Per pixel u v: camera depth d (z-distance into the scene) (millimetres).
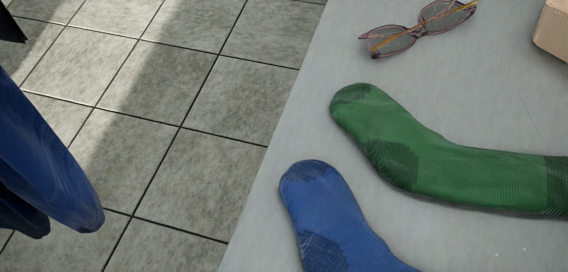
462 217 460
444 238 451
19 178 408
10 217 488
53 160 399
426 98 539
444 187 465
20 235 1482
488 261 436
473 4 582
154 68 1804
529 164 464
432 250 446
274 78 1719
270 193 494
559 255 432
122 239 1440
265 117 1630
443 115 524
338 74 571
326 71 575
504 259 435
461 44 576
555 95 524
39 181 372
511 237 445
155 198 1504
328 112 542
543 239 441
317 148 518
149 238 1433
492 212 460
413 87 549
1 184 433
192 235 1424
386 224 464
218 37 1859
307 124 536
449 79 550
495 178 462
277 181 501
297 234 457
